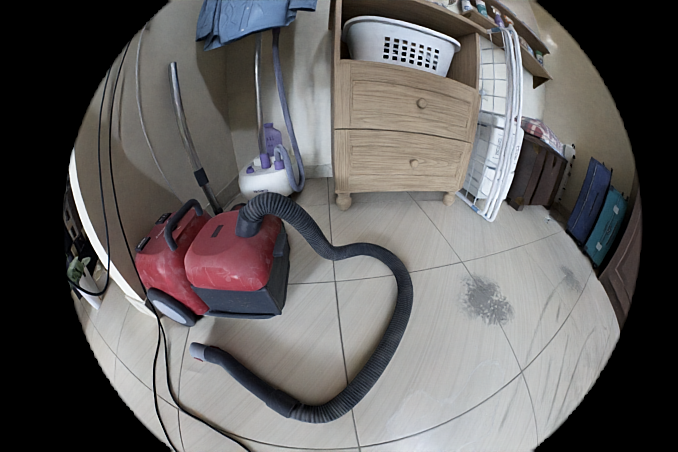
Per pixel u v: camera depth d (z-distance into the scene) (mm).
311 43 563
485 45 522
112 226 133
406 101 489
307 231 323
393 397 218
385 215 708
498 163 538
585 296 235
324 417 164
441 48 394
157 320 229
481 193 807
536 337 236
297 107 776
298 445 122
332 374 260
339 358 289
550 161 603
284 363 268
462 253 532
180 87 289
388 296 414
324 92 750
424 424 159
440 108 507
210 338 272
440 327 336
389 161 618
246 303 276
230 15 178
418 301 399
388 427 165
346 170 610
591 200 356
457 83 452
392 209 747
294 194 848
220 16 159
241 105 697
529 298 346
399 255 530
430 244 570
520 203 764
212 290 245
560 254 476
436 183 689
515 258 494
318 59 630
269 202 263
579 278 323
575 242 536
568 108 446
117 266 139
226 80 579
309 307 384
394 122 526
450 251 541
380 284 444
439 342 306
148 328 207
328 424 171
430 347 299
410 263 503
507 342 262
